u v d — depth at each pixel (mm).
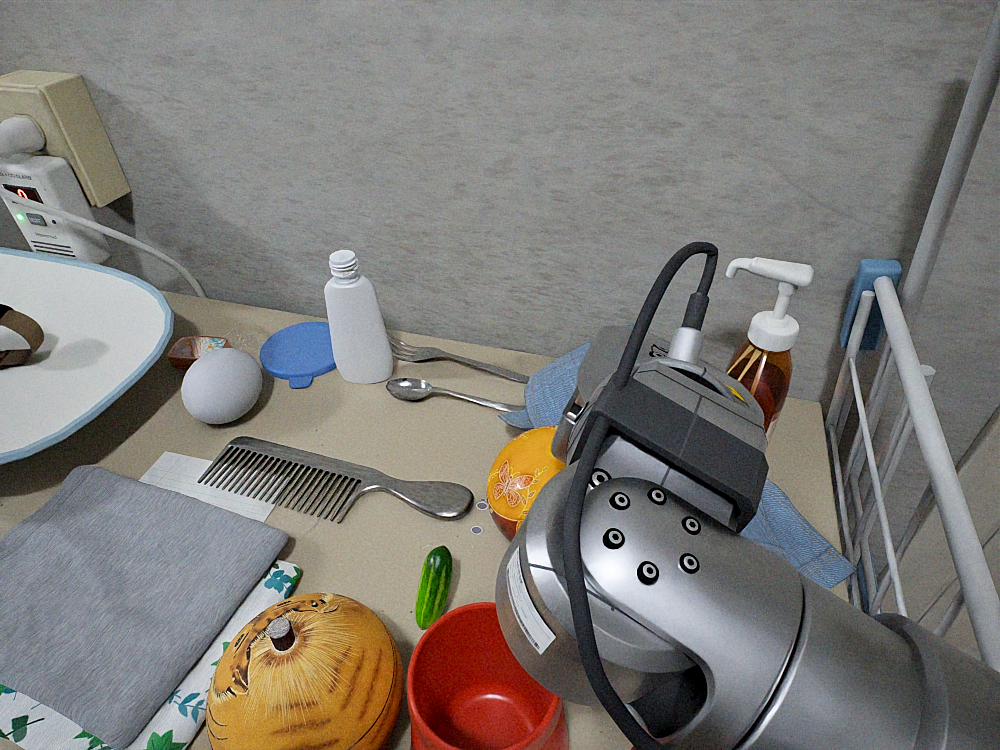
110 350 561
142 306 591
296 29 505
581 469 154
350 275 523
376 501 490
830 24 400
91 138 616
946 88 404
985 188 433
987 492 580
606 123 481
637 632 139
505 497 417
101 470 499
